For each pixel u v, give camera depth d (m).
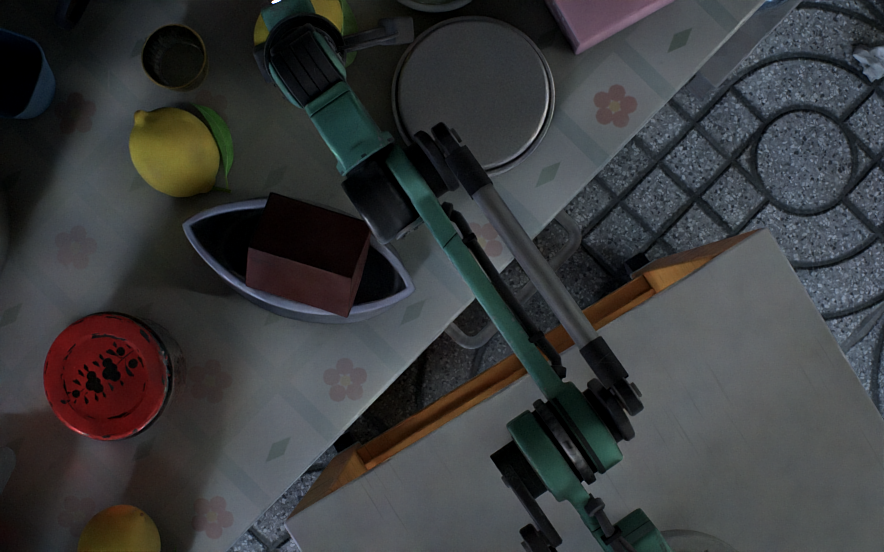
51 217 1.419
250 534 2.207
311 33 1.204
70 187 1.420
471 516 1.420
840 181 2.227
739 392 1.424
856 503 1.422
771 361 1.425
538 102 1.393
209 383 1.415
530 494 1.139
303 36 1.199
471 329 2.218
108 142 1.421
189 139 1.359
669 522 1.421
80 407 1.293
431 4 1.408
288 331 1.417
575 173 1.423
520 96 1.393
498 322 1.167
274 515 2.208
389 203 1.181
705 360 1.425
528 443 1.136
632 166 2.226
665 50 1.427
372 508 1.419
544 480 1.135
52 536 1.410
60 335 1.294
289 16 1.265
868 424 1.424
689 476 1.422
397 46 1.425
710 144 2.227
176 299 1.417
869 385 2.219
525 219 1.421
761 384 1.425
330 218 1.261
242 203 1.287
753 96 2.230
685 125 2.228
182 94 1.423
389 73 1.424
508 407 1.423
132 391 1.293
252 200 1.287
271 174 1.421
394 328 1.418
